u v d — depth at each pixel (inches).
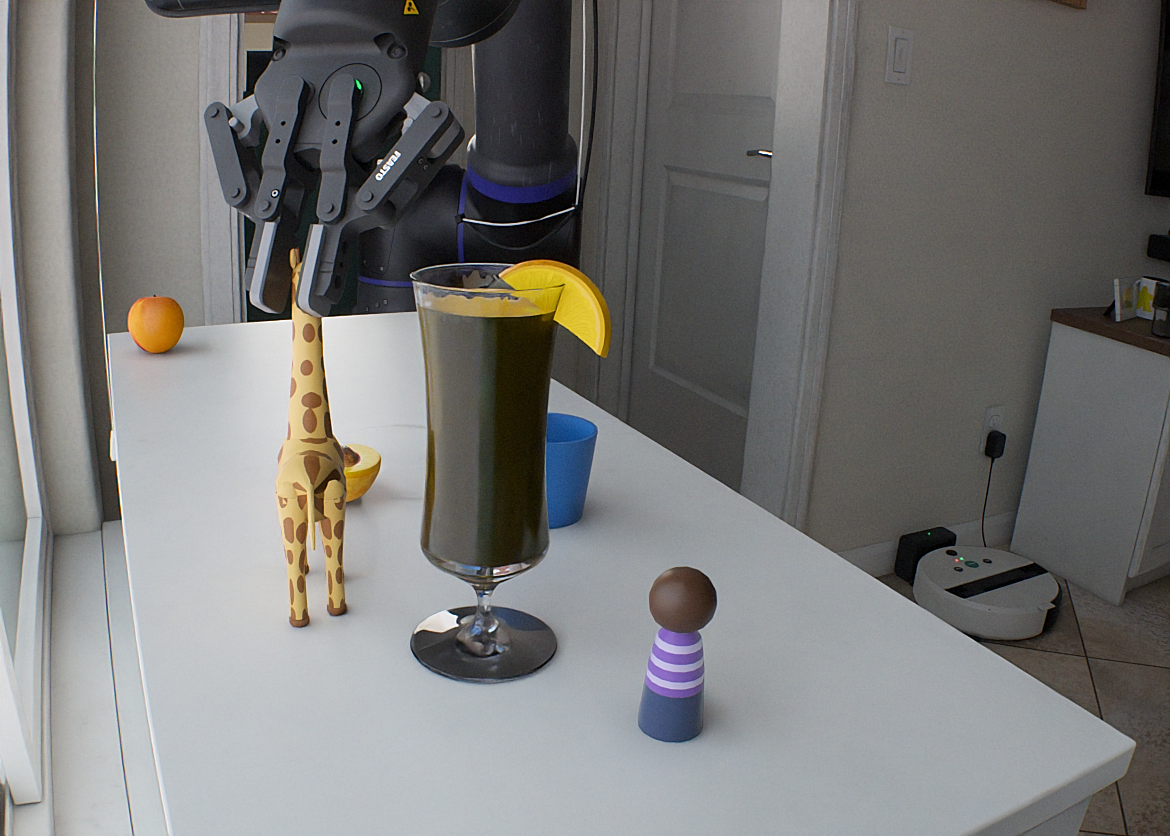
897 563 89.76
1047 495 91.59
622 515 21.88
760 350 82.59
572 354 128.00
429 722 14.18
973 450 91.93
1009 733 14.23
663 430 118.85
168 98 52.13
